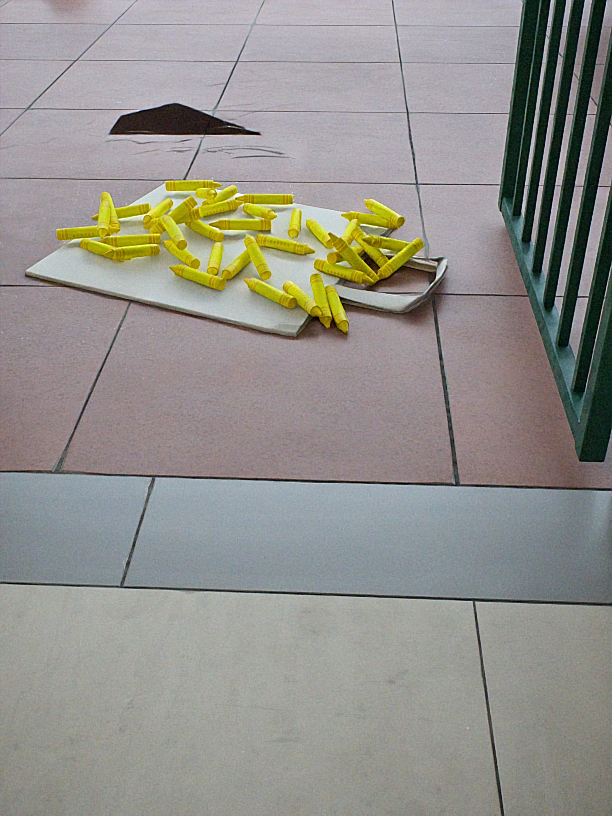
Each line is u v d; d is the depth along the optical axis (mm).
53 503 864
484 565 793
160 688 688
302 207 1439
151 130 1782
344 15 2637
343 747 645
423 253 1314
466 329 1132
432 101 1931
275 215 1331
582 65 931
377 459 917
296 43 2361
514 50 2287
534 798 612
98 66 2183
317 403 1000
